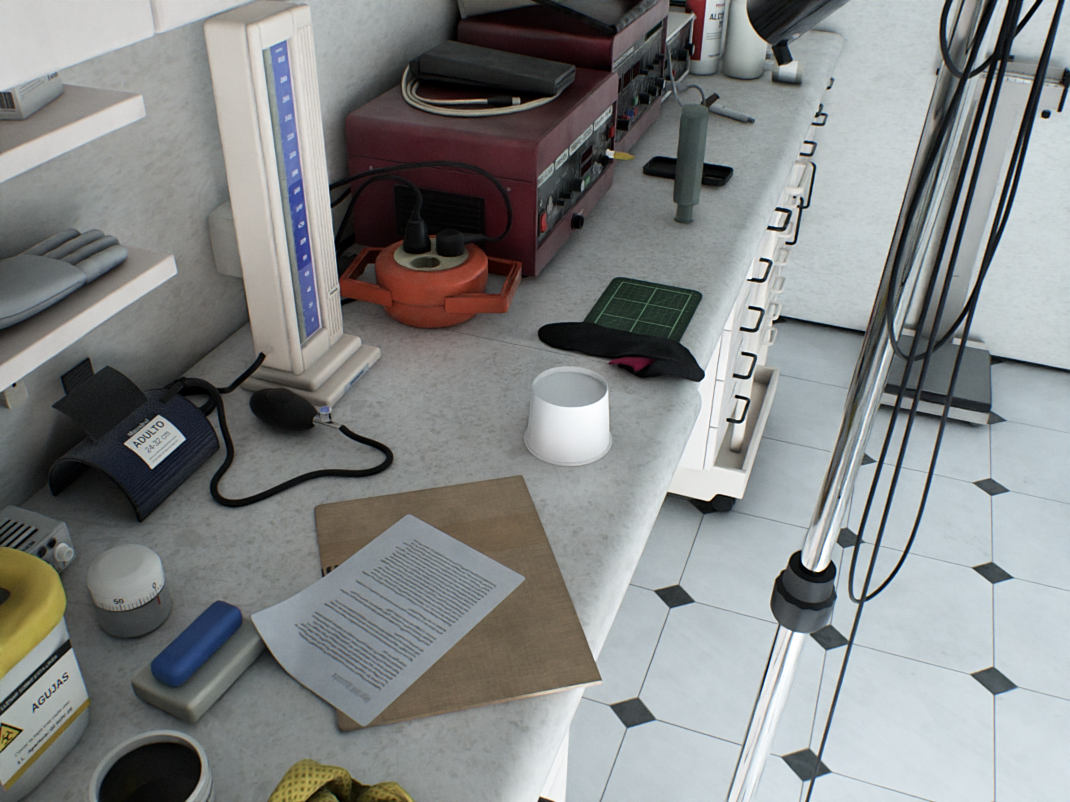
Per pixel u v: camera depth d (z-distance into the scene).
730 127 1.995
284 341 1.122
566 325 1.304
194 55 1.098
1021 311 2.897
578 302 1.364
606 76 1.548
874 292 3.030
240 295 1.281
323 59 1.347
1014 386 2.883
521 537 0.957
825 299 3.100
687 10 2.248
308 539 0.956
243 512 0.987
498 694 0.799
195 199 1.154
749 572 2.221
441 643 0.843
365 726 0.772
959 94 0.520
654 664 1.996
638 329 1.300
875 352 0.719
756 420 2.548
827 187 2.914
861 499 2.440
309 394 1.138
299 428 1.084
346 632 0.851
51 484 0.989
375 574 0.911
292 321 1.104
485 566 0.923
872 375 0.729
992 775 1.782
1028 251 2.800
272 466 1.050
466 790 0.729
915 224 0.660
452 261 1.287
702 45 2.263
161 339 1.149
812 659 2.011
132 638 0.846
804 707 1.910
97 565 0.833
